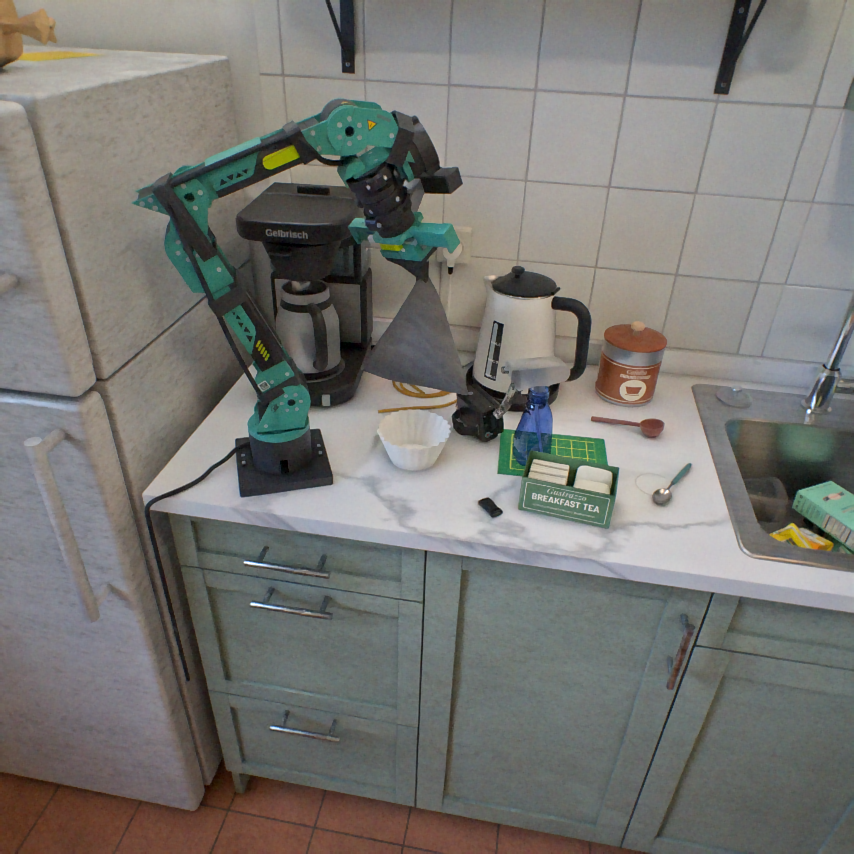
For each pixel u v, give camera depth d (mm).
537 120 1220
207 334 1265
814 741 1126
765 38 1098
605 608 1049
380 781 1419
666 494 1068
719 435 1219
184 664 1218
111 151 924
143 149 996
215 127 1200
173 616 1152
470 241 1326
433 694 1221
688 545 978
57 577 1133
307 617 1181
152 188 808
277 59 1241
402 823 1526
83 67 1008
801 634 1008
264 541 1100
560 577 1020
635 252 1313
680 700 1118
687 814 1294
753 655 1038
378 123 836
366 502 1035
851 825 1214
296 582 1132
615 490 1003
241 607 1198
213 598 1198
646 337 1269
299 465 1068
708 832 1314
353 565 1094
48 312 854
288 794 1572
